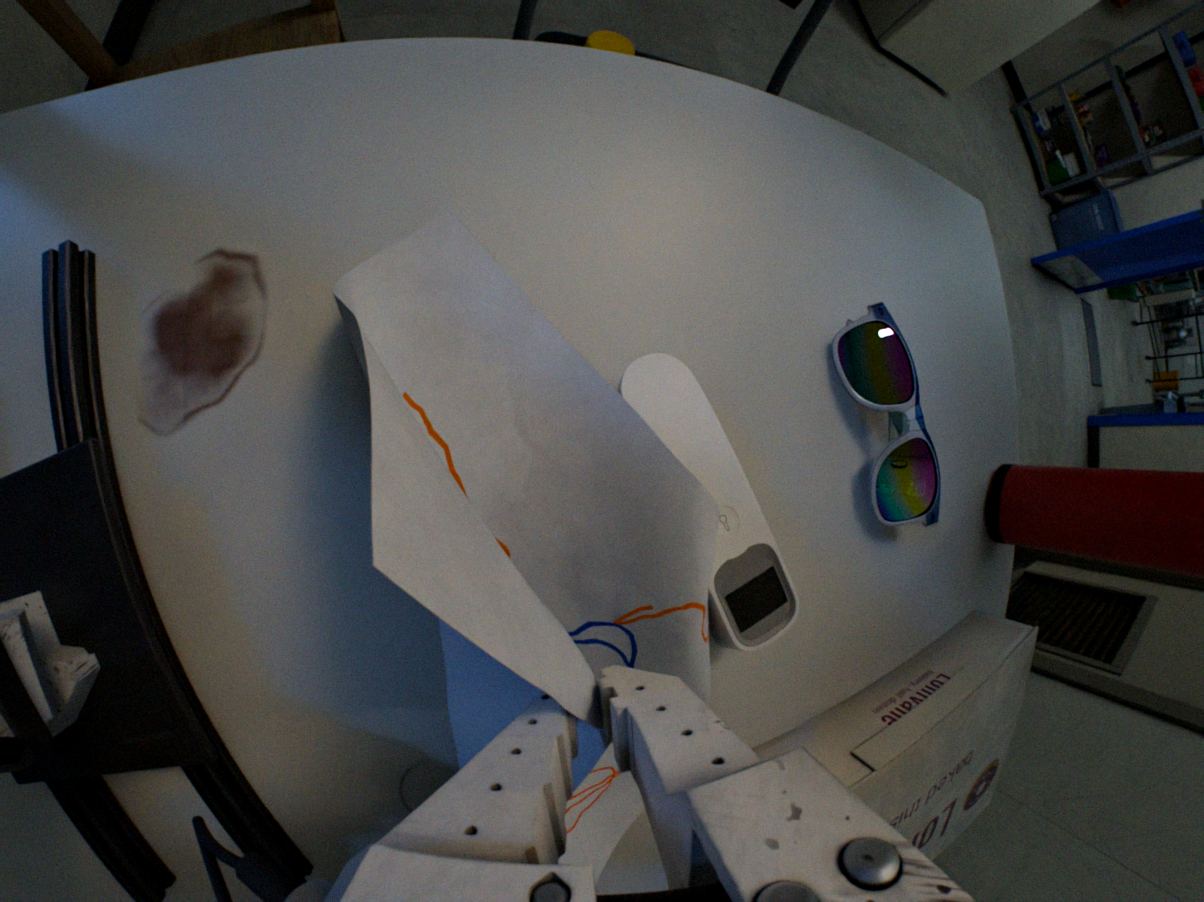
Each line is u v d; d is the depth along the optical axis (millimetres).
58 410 102
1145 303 2602
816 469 229
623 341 196
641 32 982
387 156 163
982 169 1570
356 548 165
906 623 261
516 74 178
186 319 137
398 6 775
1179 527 131
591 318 192
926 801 194
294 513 157
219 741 136
